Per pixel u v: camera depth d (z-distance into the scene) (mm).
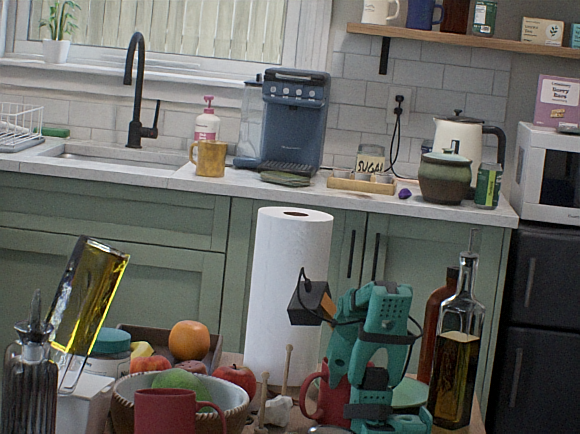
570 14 3738
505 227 3229
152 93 3847
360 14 3781
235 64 3903
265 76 3398
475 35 3561
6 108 3886
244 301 3312
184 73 3910
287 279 2008
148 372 1816
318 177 3549
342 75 3802
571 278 3302
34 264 3336
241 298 3304
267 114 3548
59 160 3341
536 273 3306
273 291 2016
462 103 3791
